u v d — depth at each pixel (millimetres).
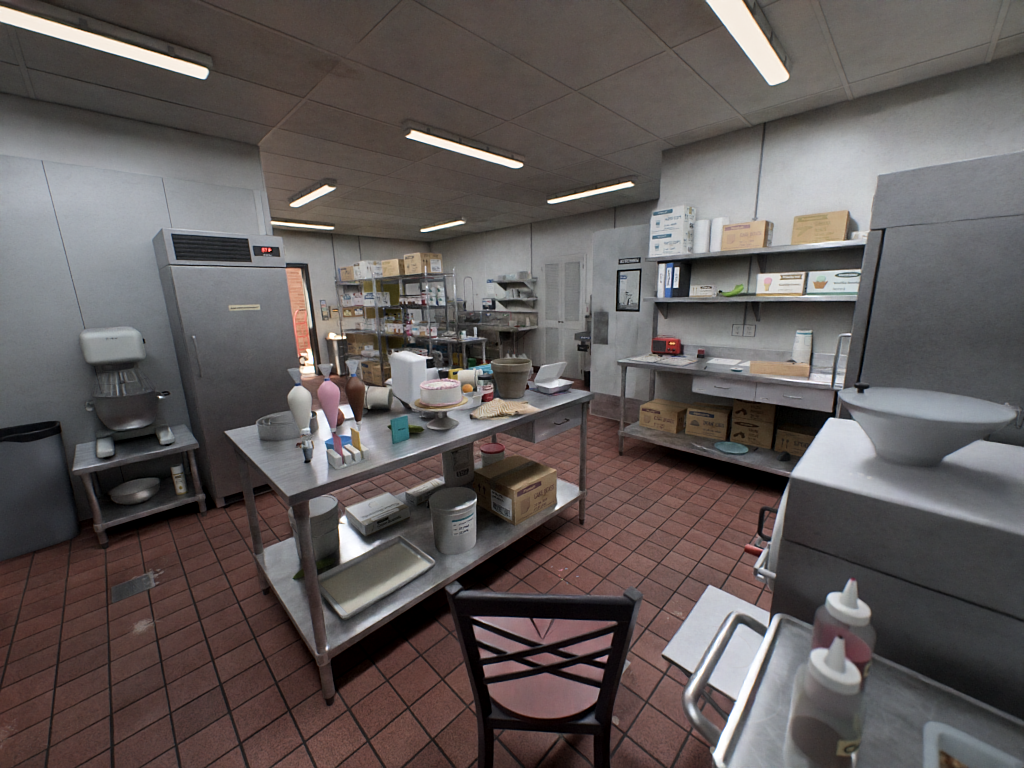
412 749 1369
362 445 1566
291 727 1449
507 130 3131
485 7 1782
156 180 2901
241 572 2281
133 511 2643
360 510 2314
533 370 7818
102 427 2879
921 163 2580
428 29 1919
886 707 667
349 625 1592
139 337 2555
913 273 1658
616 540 2487
